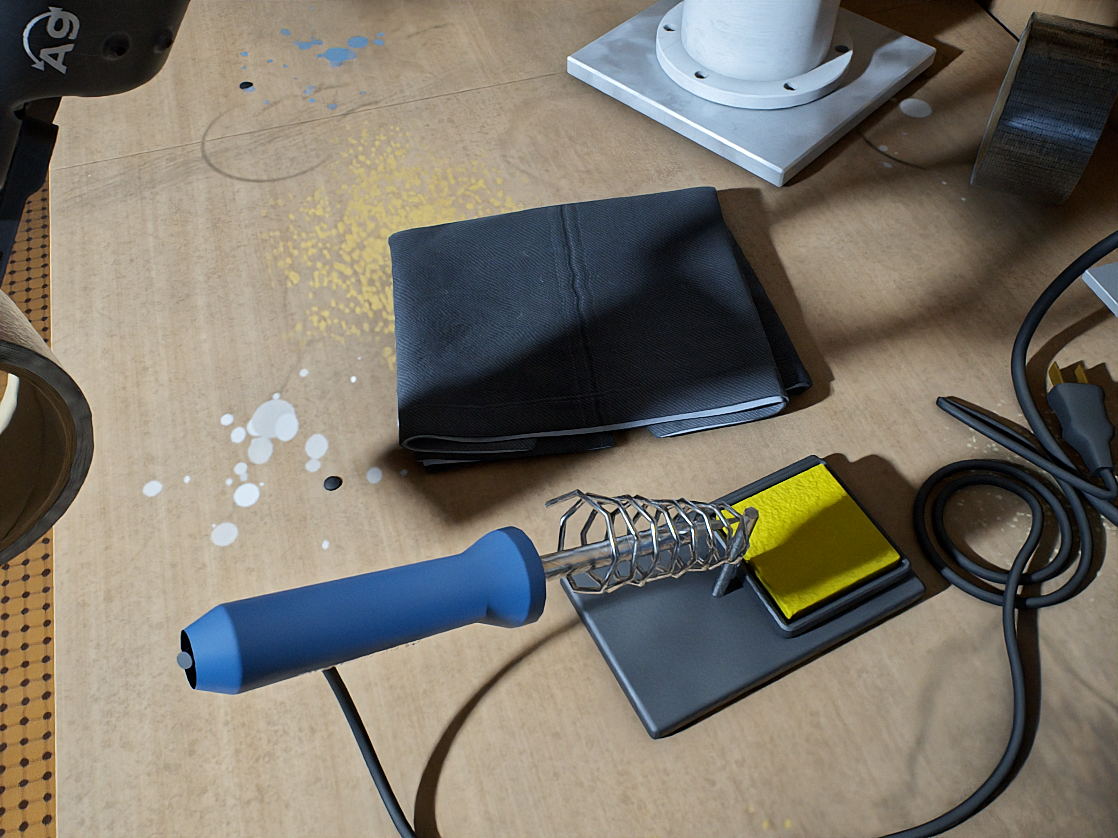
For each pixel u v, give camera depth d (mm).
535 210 547
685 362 488
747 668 394
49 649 1372
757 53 594
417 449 458
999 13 695
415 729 390
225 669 257
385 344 513
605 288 520
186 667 262
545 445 467
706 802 372
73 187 591
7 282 1809
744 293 507
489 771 380
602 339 500
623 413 474
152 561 437
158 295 536
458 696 398
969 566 427
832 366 502
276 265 550
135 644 413
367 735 364
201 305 531
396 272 517
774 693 398
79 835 367
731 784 376
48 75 207
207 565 435
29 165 236
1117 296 327
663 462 467
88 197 586
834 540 414
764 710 394
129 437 478
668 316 507
